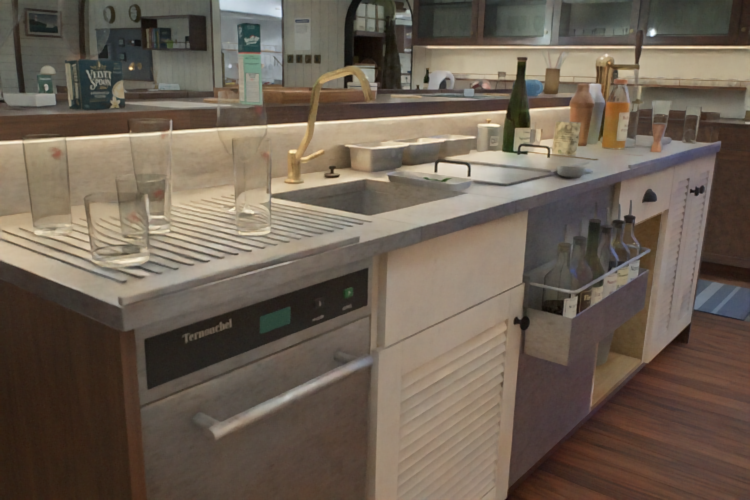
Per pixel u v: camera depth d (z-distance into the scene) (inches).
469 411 60.74
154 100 65.73
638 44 108.75
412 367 51.70
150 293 31.66
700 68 179.95
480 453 64.10
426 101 78.87
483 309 59.06
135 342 31.98
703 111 181.46
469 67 221.21
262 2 389.38
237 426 35.45
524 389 71.04
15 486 42.42
